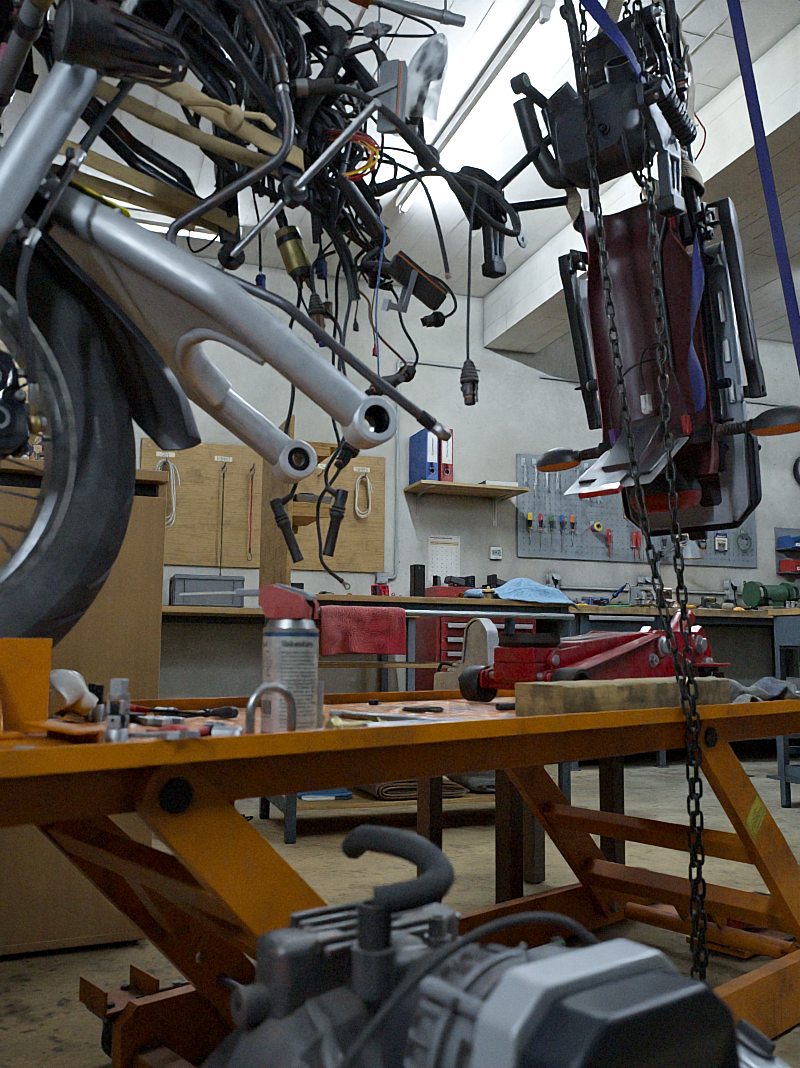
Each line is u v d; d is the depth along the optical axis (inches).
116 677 80.16
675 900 75.17
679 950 79.05
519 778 77.02
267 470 140.69
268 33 48.75
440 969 24.06
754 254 203.70
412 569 148.64
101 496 43.18
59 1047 58.72
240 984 55.68
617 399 75.08
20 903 75.15
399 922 28.70
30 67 53.65
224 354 207.56
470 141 159.56
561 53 135.84
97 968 73.14
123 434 44.72
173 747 33.32
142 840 79.57
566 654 68.61
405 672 213.01
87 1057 57.34
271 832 127.53
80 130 157.51
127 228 43.80
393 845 29.27
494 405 228.66
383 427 47.51
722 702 62.18
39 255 43.95
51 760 30.35
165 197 54.64
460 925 72.63
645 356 74.01
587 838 82.42
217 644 199.65
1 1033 60.74
